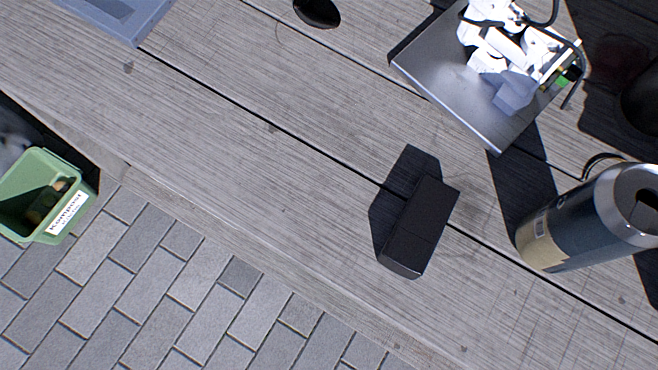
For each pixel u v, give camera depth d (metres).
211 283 1.314
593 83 0.557
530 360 0.459
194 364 1.248
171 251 1.342
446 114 0.534
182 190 0.502
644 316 0.475
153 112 0.529
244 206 0.498
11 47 0.549
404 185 0.511
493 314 0.471
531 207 0.507
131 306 1.289
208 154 0.515
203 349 1.261
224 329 1.278
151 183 1.295
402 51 0.545
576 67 0.459
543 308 0.474
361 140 0.526
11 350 1.247
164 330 1.272
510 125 0.519
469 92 0.531
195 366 1.247
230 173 0.509
